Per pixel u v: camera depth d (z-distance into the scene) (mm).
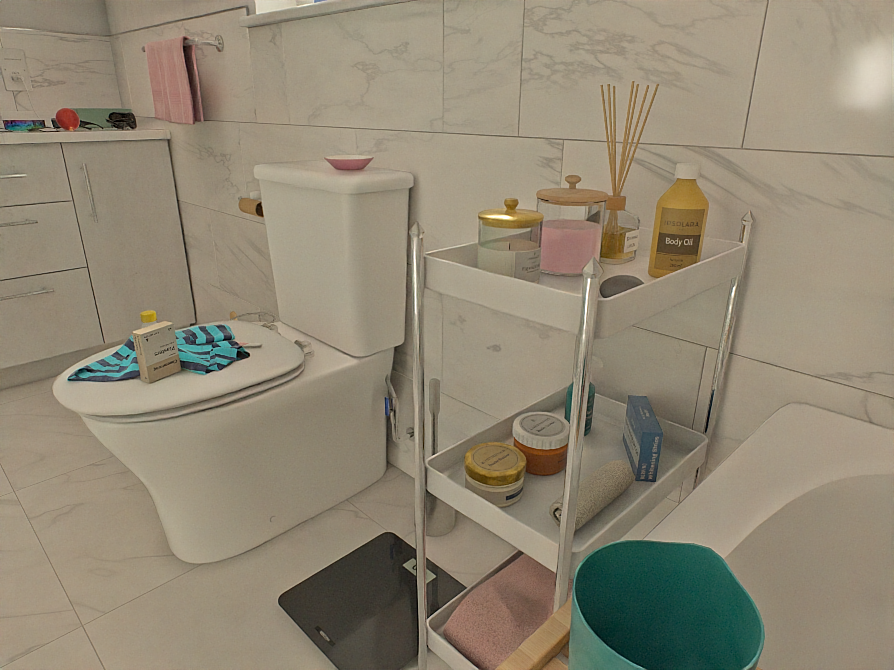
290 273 1453
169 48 1815
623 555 376
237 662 1082
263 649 1109
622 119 944
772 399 887
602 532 727
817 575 712
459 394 1398
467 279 701
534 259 724
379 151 1383
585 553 706
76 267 2104
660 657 399
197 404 1103
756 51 789
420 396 805
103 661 1082
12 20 2178
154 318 1234
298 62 1522
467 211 1233
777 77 779
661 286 661
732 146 839
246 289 2072
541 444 881
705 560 370
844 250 774
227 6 1716
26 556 1330
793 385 861
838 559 714
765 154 812
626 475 850
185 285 2395
